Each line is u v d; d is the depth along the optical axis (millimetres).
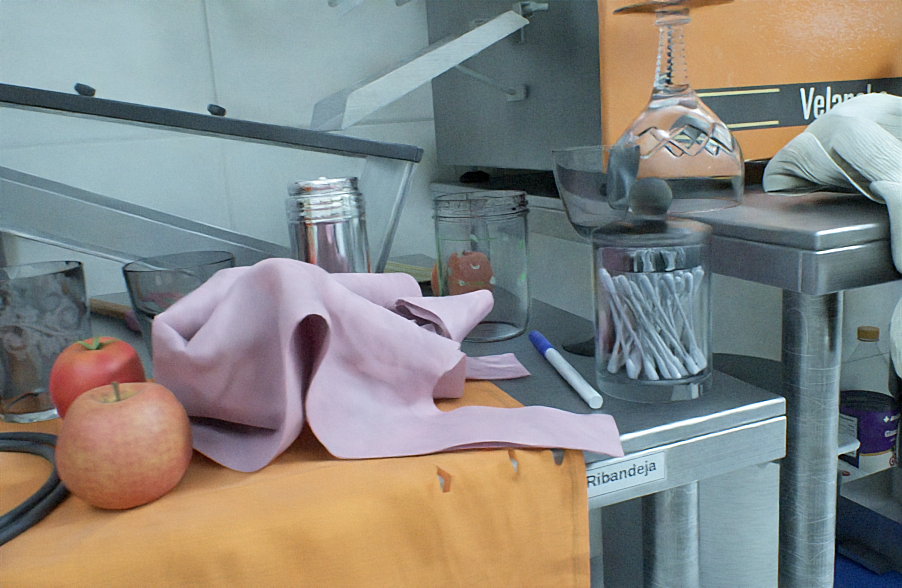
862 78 744
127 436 358
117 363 470
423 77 683
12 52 895
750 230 502
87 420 358
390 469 396
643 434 429
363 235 623
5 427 502
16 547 344
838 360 518
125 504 366
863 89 746
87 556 333
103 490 357
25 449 452
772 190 594
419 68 681
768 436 463
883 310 1483
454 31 940
